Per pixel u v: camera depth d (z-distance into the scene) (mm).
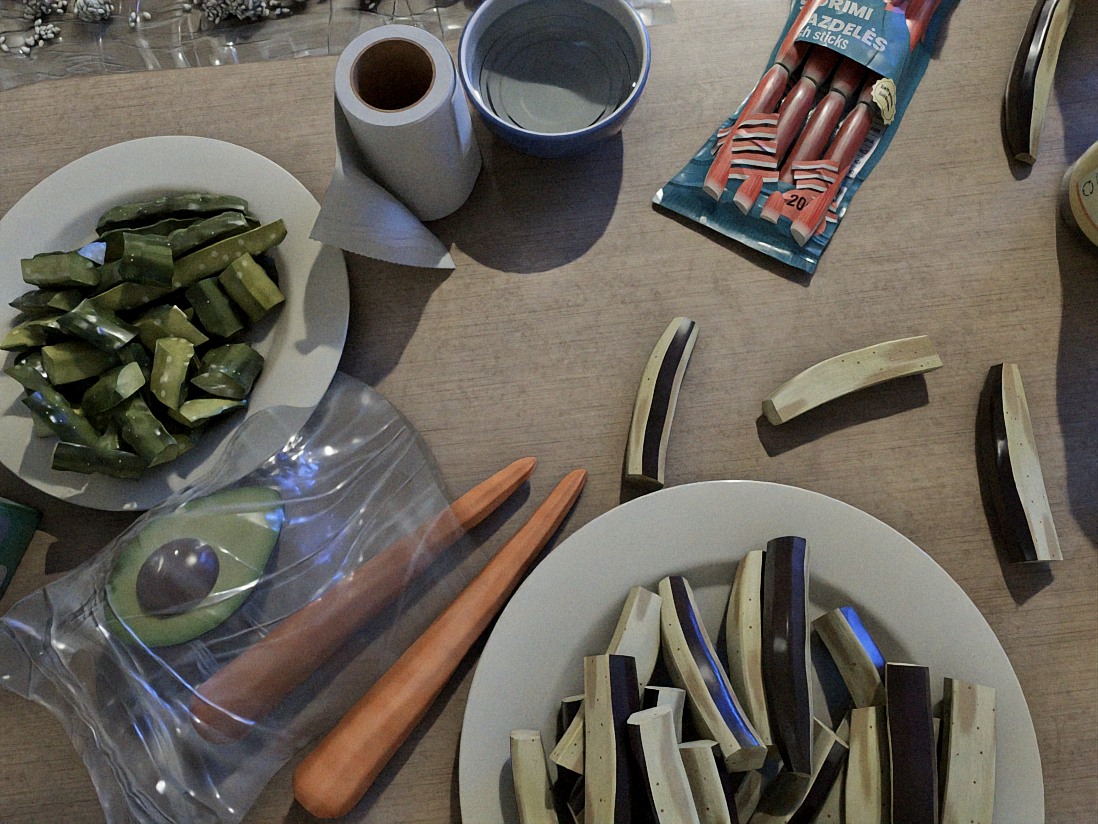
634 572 442
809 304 492
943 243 499
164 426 461
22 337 472
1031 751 414
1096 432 470
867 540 442
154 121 534
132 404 453
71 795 438
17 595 464
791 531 444
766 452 472
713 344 488
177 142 511
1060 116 518
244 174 505
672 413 463
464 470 474
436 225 511
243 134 530
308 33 546
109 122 535
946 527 459
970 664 426
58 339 477
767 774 424
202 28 549
